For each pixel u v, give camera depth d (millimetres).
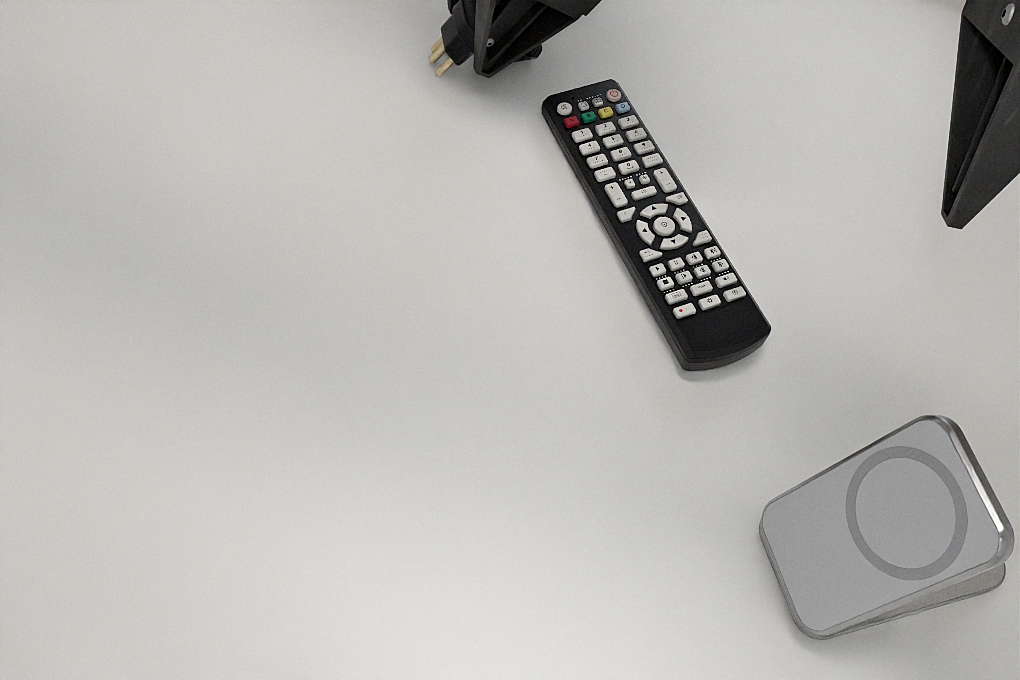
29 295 530
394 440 505
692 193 589
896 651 472
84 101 592
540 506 494
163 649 451
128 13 627
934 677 467
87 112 589
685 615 473
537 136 602
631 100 620
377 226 565
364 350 528
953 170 355
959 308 564
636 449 511
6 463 487
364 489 492
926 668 469
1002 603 486
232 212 563
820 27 660
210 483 489
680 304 527
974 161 320
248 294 539
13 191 560
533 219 574
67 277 537
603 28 647
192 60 612
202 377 515
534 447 508
